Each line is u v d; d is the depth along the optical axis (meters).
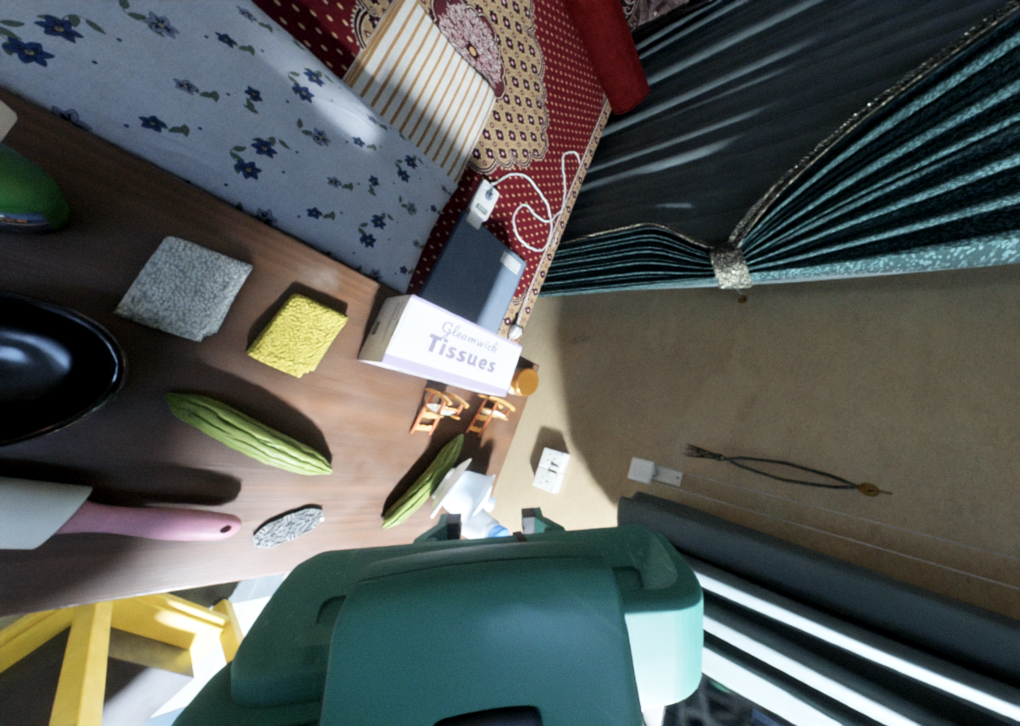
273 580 1.012
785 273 0.806
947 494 0.593
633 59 1.327
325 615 0.136
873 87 0.916
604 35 1.236
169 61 0.428
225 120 0.471
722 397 0.874
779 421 0.781
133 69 0.410
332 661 0.064
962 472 0.595
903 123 0.768
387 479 0.486
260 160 0.507
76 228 0.264
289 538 0.391
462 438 0.571
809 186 0.852
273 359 0.358
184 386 0.318
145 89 0.418
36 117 0.247
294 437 0.391
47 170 0.252
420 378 0.515
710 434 0.851
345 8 0.675
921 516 0.599
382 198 0.648
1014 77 0.662
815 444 0.726
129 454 0.295
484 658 0.067
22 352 0.242
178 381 0.314
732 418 0.839
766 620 0.578
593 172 1.528
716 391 0.889
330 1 0.654
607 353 1.142
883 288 0.782
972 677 0.390
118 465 0.291
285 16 0.603
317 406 0.407
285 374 0.379
